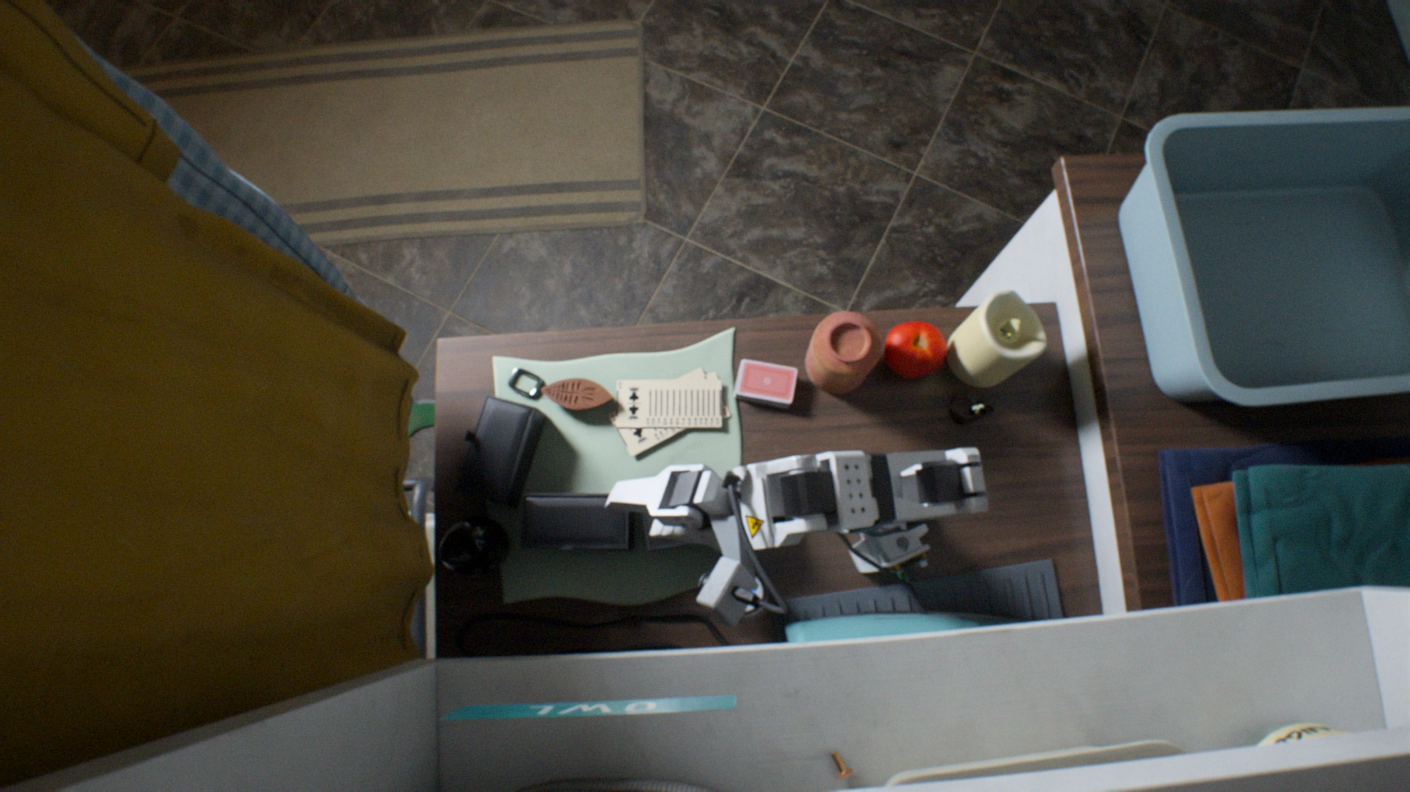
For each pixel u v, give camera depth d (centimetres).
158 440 31.6
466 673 42.6
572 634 81.4
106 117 31.3
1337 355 78.3
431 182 194.2
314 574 41.1
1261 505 64.5
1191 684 41.8
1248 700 41.5
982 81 199.5
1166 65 200.6
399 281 188.4
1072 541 82.9
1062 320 88.3
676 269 188.0
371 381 54.0
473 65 202.3
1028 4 205.4
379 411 55.1
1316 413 77.2
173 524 31.4
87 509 27.1
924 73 200.2
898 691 42.1
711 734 41.7
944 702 41.9
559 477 85.2
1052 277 90.2
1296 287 80.2
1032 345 76.4
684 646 81.0
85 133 29.1
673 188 193.1
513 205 192.2
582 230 190.8
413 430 178.8
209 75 203.7
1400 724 40.0
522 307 186.3
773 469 54.4
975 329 77.0
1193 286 67.1
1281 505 64.3
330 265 70.3
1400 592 40.0
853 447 85.7
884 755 41.3
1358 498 64.4
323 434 46.4
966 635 42.7
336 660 45.1
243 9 209.3
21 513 23.8
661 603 82.1
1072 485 84.3
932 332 83.0
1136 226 77.6
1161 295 73.8
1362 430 76.7
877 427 86.2
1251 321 79.3
